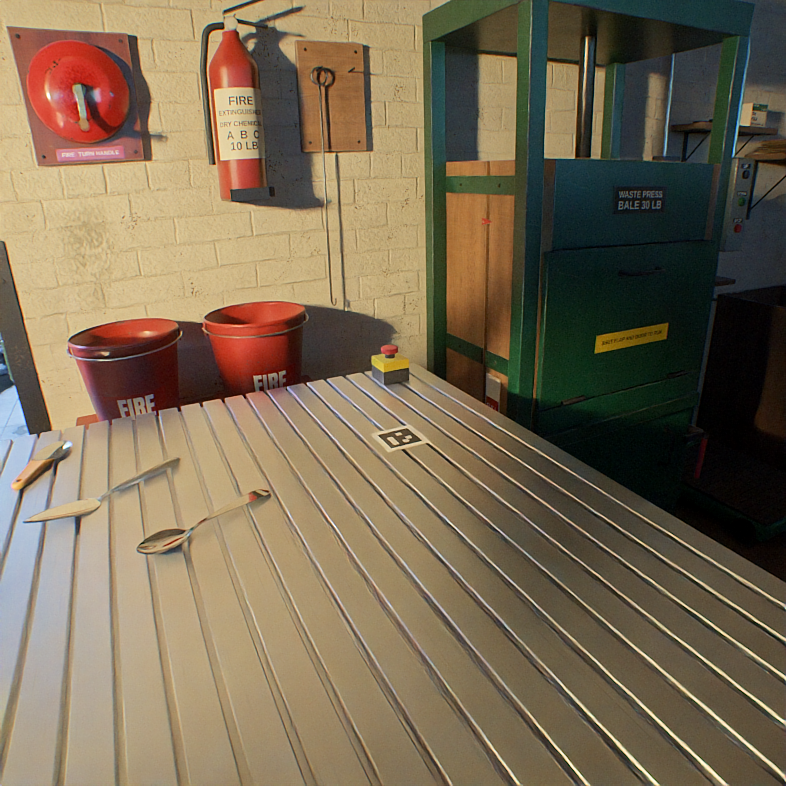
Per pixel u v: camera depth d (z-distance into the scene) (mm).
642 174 1431
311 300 1734
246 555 739
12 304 1360
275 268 1651
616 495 851
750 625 584
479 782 439
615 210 1425
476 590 666
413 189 1761
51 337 1433
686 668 537
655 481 1857
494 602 645
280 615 633
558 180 1319
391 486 900
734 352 2590
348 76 1537
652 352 1638
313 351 1791
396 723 496
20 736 479
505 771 454
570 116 1928
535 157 1270
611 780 435
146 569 709
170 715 516
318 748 473
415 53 1618
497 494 868
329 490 893
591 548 732
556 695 518
